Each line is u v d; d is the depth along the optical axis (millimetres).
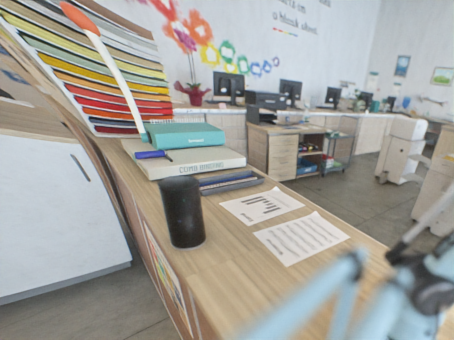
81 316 1417
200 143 1336
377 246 857
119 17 1410
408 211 3283
